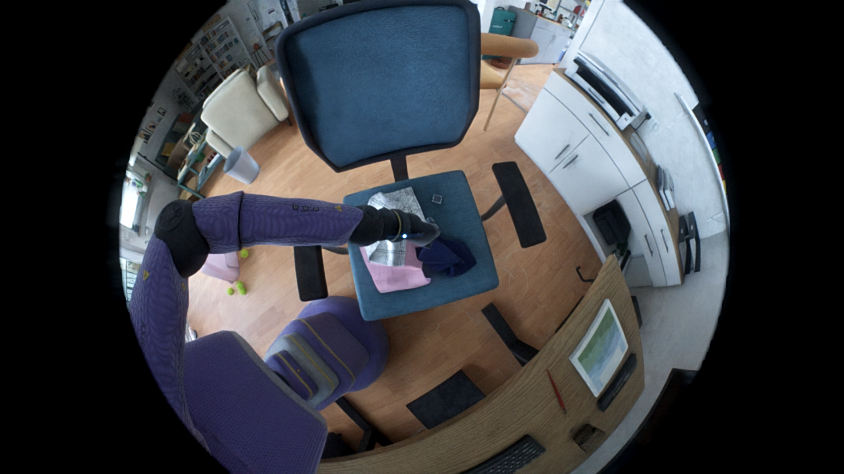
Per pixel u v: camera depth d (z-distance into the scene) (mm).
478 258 594
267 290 980
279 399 197
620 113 431
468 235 611
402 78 331
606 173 695
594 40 342
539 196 1178
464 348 944
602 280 315
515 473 176
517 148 1274
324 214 226
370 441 628
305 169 1197
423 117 439
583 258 1077
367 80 315
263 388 187
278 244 198
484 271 584
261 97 834
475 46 248
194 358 87
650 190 451
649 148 492
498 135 1298
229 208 128
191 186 960
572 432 205
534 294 1019
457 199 640
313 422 210
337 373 501
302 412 213
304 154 1232
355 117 385
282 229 185
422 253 570
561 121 778
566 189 1056
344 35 194
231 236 133
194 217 92
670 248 395
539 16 831
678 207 402
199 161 1256
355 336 784
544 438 214
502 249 1083
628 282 845
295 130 1306
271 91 853
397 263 569
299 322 544
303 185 1164
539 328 966
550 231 1119
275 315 943
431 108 414
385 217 305
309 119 338
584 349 266
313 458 124
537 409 245
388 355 926
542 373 269
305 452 125
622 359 255
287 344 444
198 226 95
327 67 249
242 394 133
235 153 970
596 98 494
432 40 249
